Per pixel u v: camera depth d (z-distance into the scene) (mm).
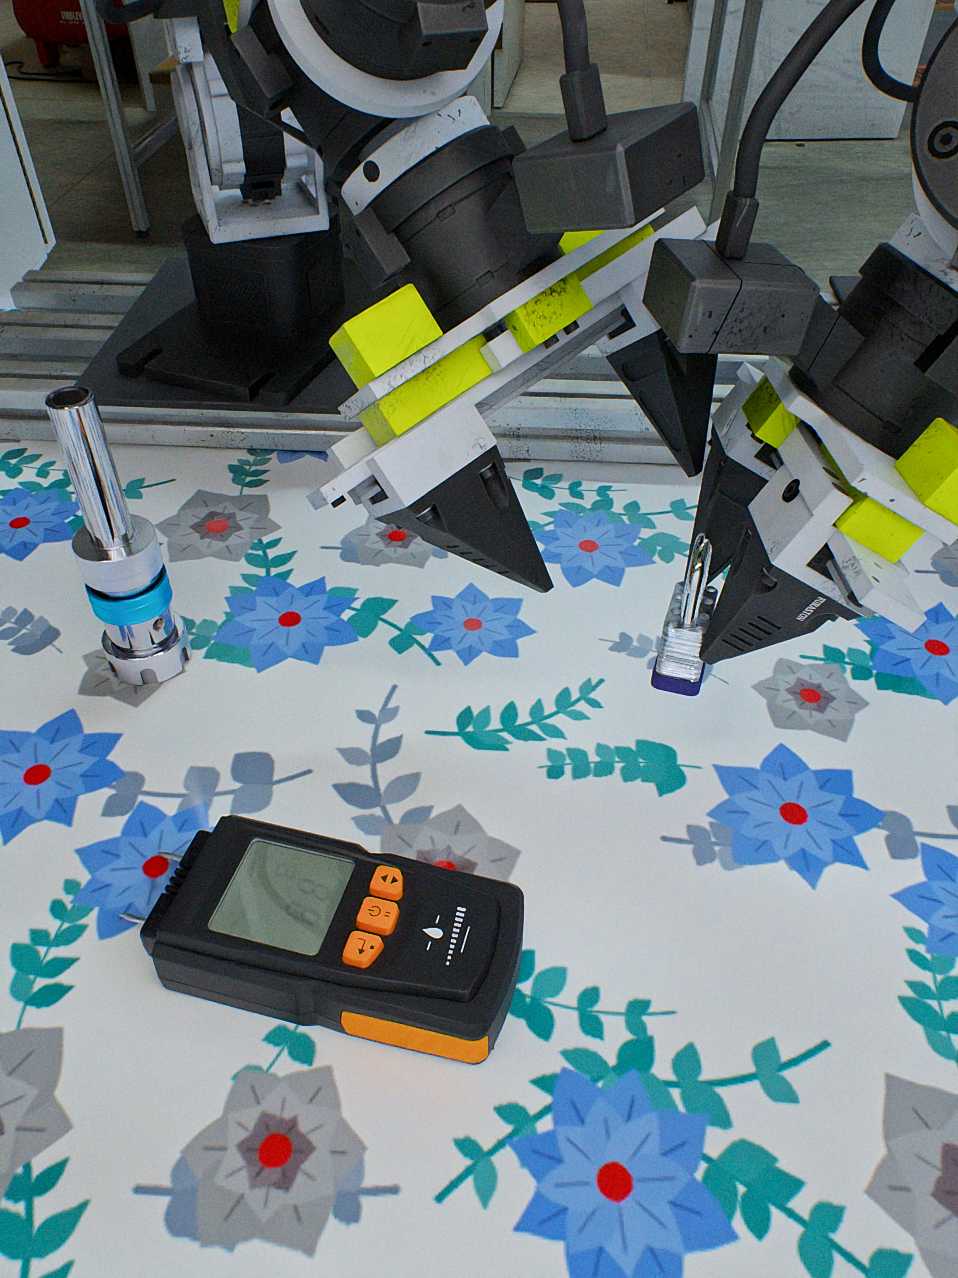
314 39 287
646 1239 319
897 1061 362
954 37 228
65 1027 370
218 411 648
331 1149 339
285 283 635
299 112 338
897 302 313
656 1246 318
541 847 430
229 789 453
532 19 5001
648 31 4807
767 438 346
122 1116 347
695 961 390
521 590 559
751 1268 313
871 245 2827
